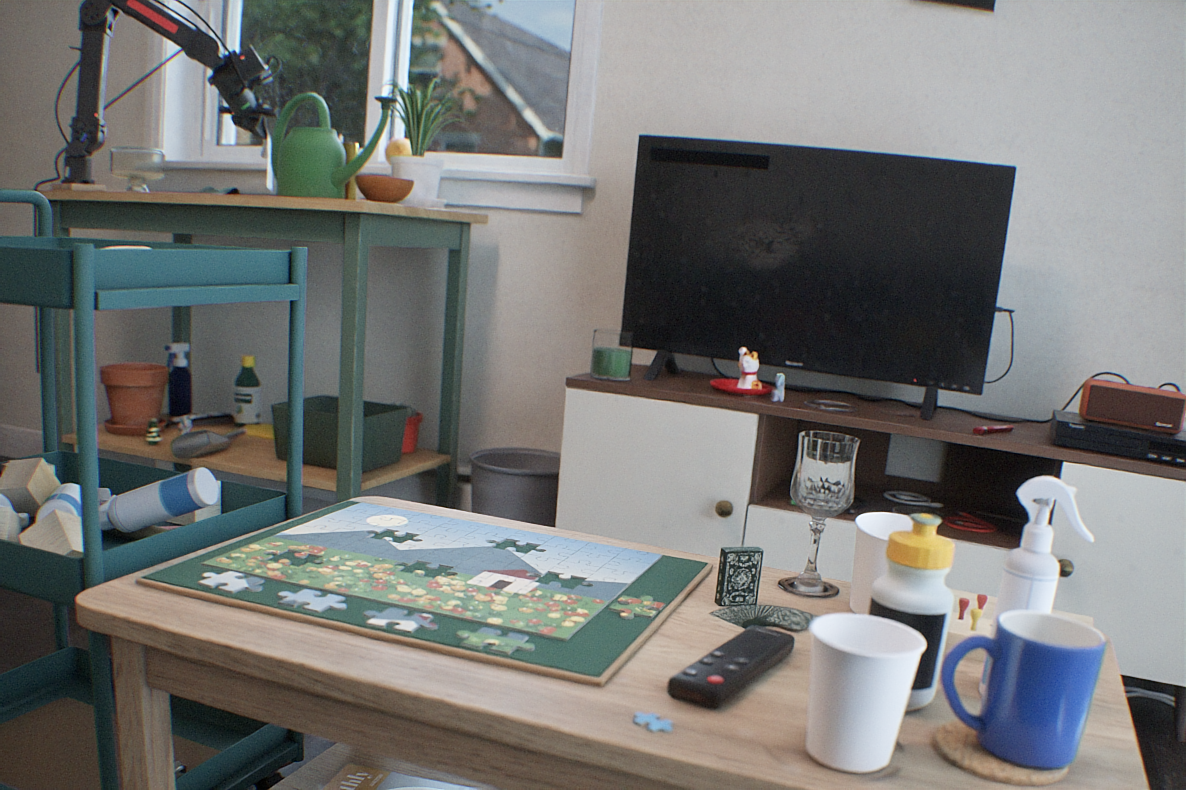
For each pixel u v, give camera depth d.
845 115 2.113
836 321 2.018
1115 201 1.987
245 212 2.013
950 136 2.057
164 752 0.964
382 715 0.846
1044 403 2.128
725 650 0.883
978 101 2.023
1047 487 0.828
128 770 0.956
